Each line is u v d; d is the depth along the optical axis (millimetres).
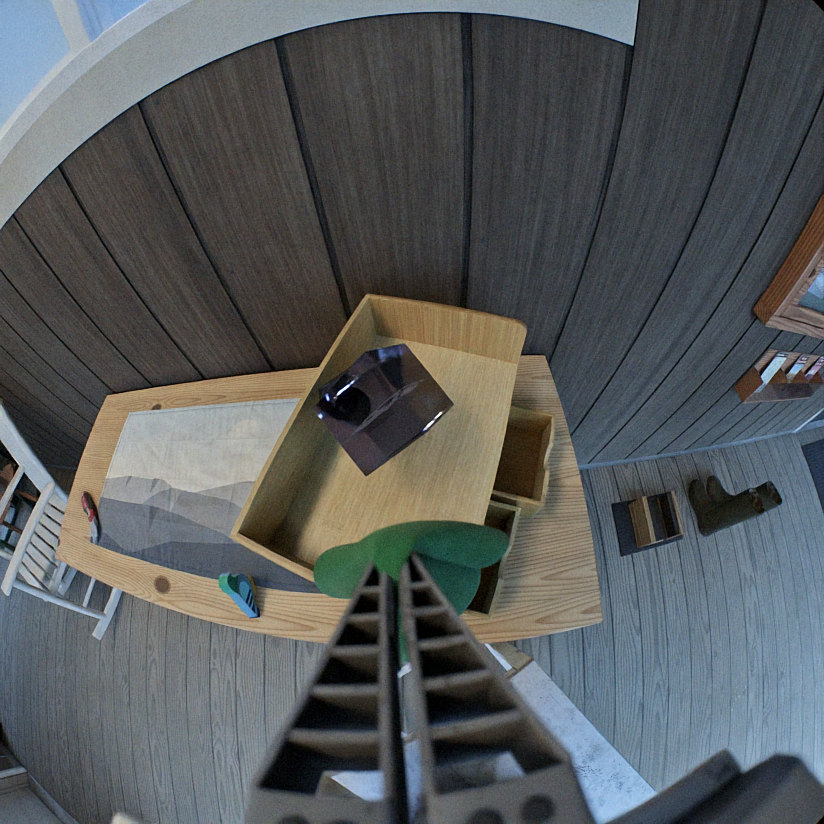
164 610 1030
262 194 339
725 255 347
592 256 419
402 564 81
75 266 349
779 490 973
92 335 507
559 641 903
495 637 366
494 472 330
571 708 266
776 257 300
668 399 777
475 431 358
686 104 167
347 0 131
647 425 920
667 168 259
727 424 944
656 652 780
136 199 292
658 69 144
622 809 138
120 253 361
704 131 187
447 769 239
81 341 515
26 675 605
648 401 787
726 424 943
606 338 579
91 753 470
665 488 1149
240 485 522
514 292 499
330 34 167
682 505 1089
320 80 216
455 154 306
